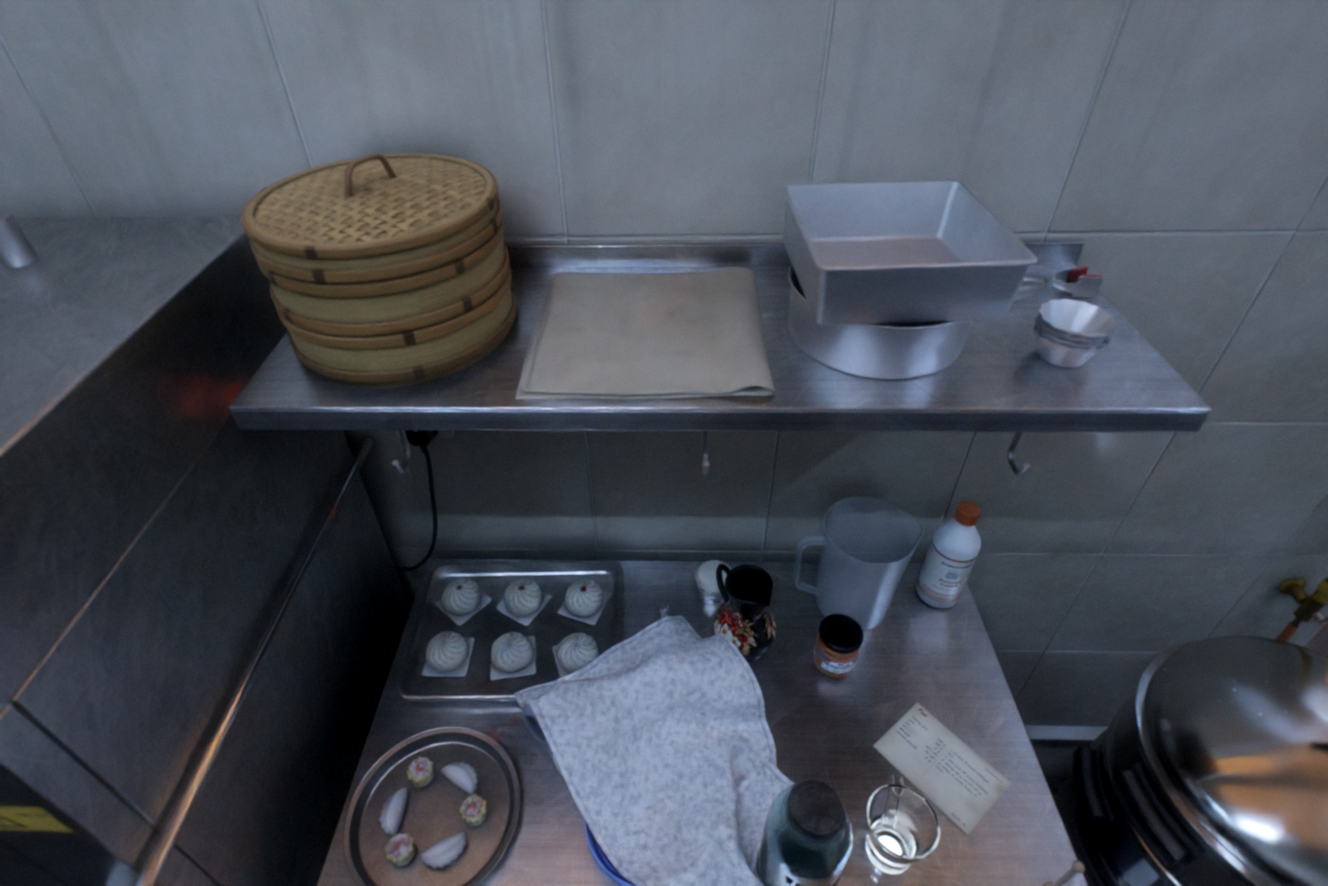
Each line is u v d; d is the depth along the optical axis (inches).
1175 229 34.10
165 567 27.08
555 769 38.90
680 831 35.84
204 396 29.32
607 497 47.00
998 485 45.24
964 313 26.23
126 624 25.14
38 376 23.32
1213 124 31.02
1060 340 27.66
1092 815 42.90
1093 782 44.17
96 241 31.41
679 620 45.60
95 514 23.77
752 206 33.99
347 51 30.17
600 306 32.81
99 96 31.65
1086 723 63.68
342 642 41.72
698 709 39.00
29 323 25.99
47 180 34.21
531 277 35.46
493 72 30.53
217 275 30.14
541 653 44.43
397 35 29.72
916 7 28.52
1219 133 31.25
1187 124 31.05
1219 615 53.14
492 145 32.52
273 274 26.05
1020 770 38.33
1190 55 29.33
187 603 28.32
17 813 22.50
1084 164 32.27
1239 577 50.30
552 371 28.77
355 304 25.86
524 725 40.88
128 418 25.21
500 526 49.14
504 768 38.67
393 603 49.40
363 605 44.57
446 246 26.02
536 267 36.21
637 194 33.78
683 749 38.06
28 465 21.29
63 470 22.52
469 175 29.48
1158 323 37.42
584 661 42.64
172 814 27.09
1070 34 28.97
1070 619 53.98
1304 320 37.04
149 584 26.25
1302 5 28.09
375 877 34.93
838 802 29.87
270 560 34.19
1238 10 28.26
